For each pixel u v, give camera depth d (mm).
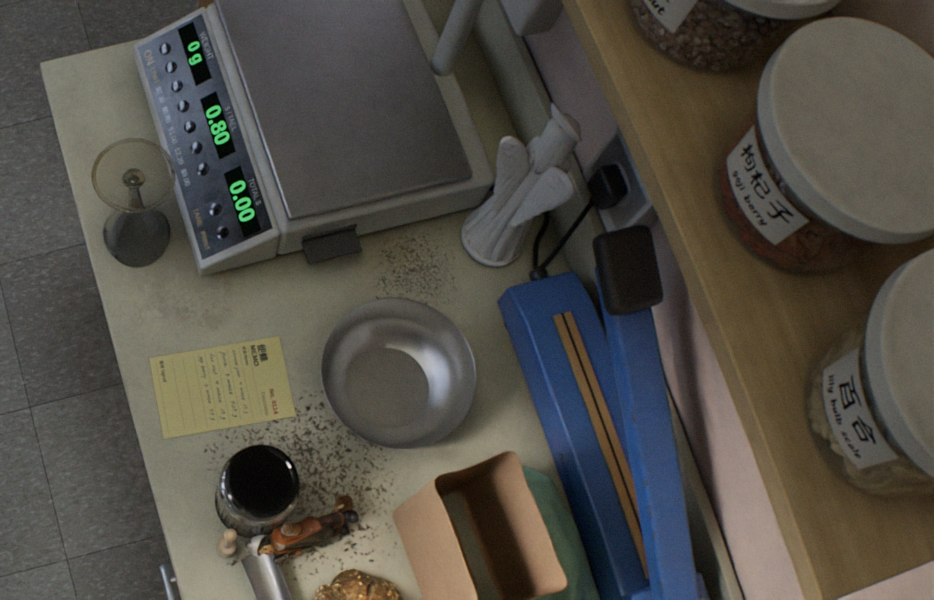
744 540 1041
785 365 660
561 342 1159
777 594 999
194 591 1155
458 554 975
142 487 2056
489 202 1194
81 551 2022
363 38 1226
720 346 672
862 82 596
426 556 1084
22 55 2322
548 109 1215
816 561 624
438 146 1186
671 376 1116
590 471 1119
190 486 1187
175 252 1264
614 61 722
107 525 2036
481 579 1156
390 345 1226
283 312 1243
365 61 1217
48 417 2095
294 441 1200
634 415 1016
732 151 658
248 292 1250
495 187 1133
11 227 2207
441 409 1190
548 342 1159
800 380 657
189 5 2355
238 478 1052
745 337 665
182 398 1214
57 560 2018
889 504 633
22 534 2032
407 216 1233
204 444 1200
